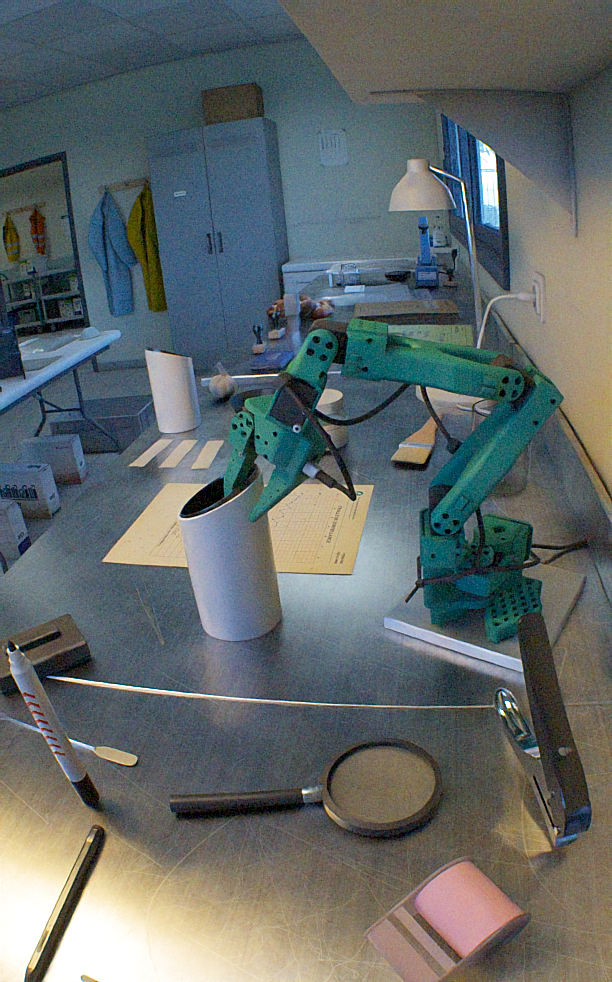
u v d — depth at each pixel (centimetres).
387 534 71.9
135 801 40.1
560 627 52.3
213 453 98.6
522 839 34.5
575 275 73.2
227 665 53.8
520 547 53.9
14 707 49.2
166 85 416.0
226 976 27.3
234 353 159.6
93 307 514.8
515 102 63.7
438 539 48.5
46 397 484.7
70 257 798.3
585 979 24.0
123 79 415.9
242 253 431.7
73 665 54.5
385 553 68.3
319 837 36.8
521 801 37.4
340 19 34.9
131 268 494.0
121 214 472.7
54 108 432.2
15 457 363.6
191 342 469.3
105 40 317.4
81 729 46.9
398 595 61.2
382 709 47.5
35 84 382.3
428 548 48.8
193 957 28.5
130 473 94.6
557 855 32.7
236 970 27.7
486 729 44.1
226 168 403.4
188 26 322.3
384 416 107.1
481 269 194.4
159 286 482.8
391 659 52.8
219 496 58.3
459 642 52.0
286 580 65.3
